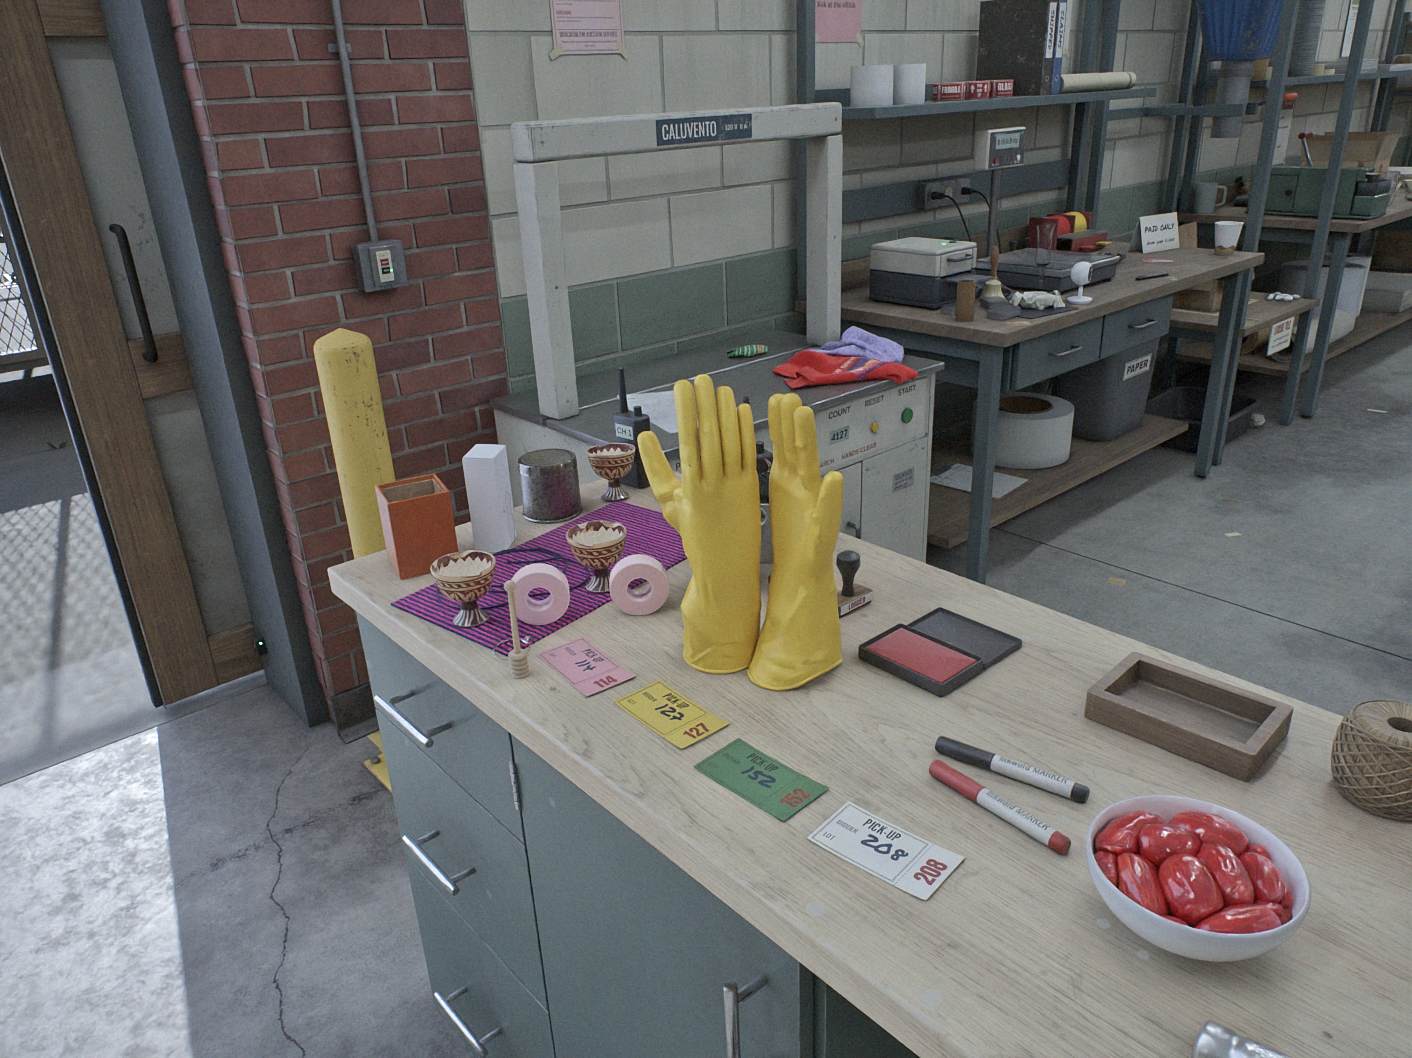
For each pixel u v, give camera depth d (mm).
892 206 3396
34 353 4853
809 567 996
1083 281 2947
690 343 3022
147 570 2593
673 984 988
